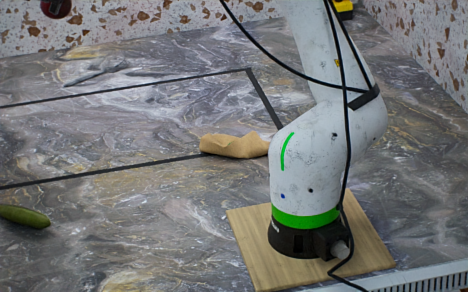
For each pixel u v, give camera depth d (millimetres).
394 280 1642
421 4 2338
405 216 1810
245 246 1738
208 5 2704
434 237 1743
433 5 2261
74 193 1964
